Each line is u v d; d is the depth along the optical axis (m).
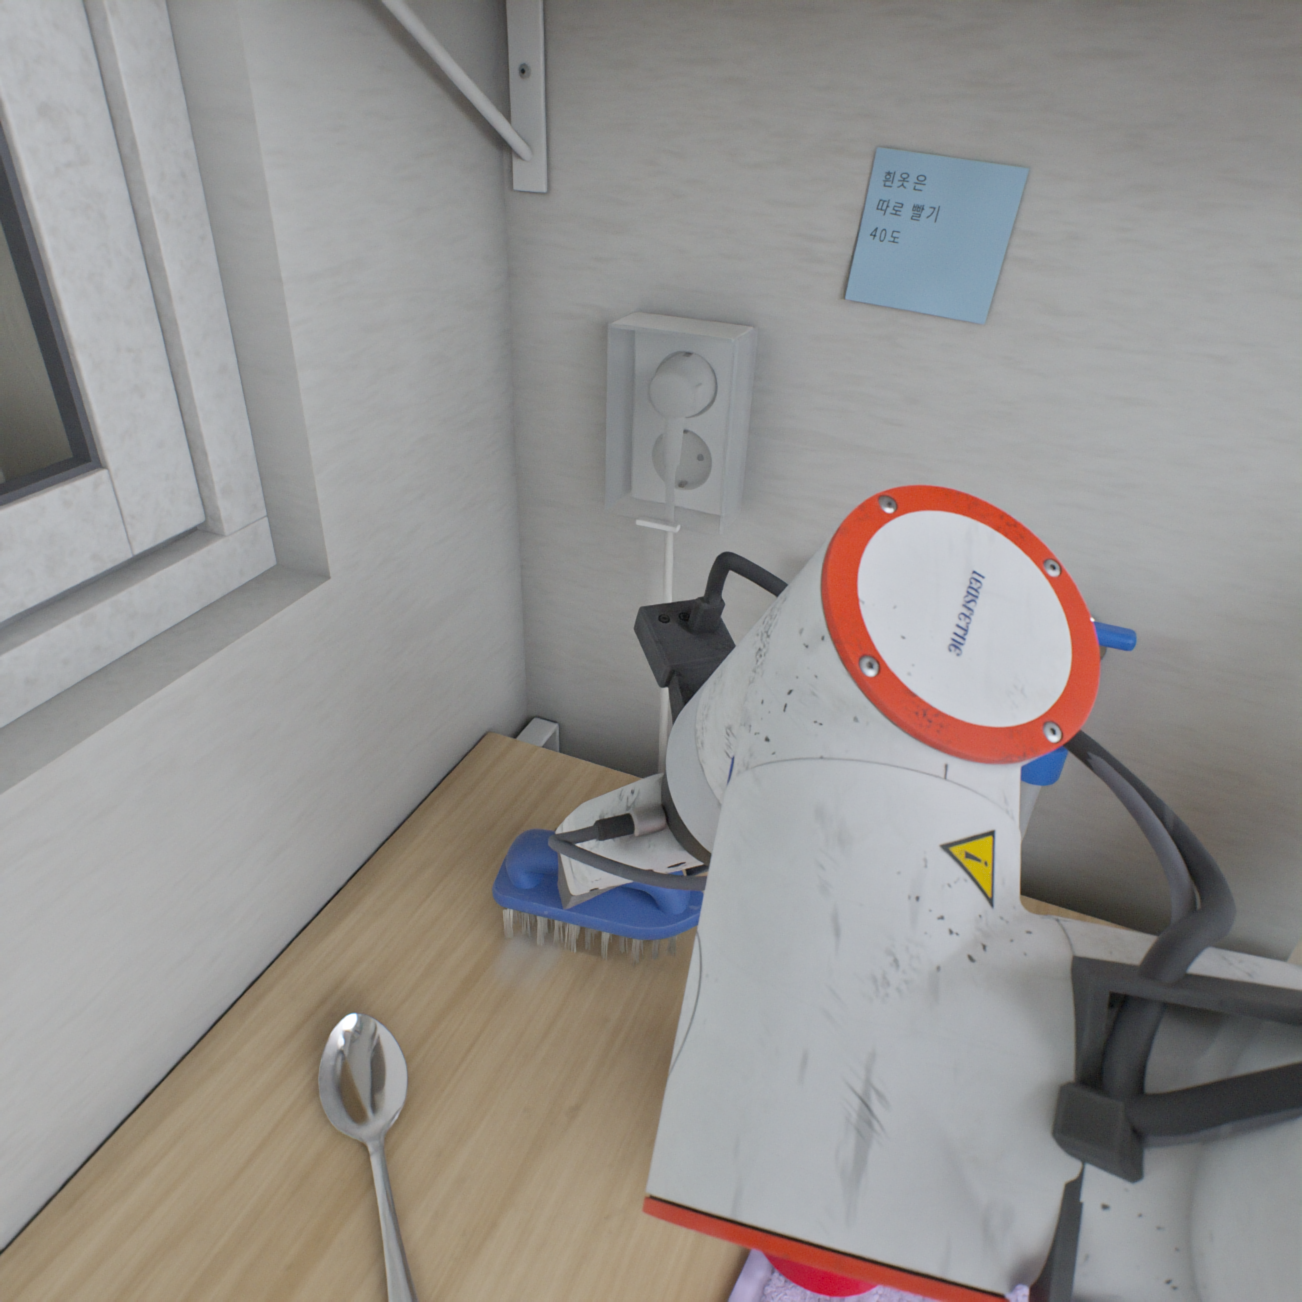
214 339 0.434
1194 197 0.428
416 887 0.571
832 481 0.567
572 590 0.690
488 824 0.620
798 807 0.219
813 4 0.453
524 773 0.665
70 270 0.372
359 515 0.506
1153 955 0.185
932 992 0.191
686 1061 0.206
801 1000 0.193
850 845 0.209
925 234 0.480
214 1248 0.395
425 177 0.492
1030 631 0.238
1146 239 0.443
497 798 0.642
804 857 0.211
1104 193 0.441
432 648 0.609
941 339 0.503
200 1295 0.380
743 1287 0.384
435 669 0.619
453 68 0.456
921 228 0.479
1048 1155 0.177
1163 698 0.546
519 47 0.514
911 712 0.217
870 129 0.469
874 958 0.195
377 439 0.506
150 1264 0.389
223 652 0.435
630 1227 0.406
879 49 0.451
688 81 0.493
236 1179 0.419
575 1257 0.395
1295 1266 0.138
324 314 0.446
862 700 0.221
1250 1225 0.151
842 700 0.227
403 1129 0.441
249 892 0.492
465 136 0.516
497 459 0.631
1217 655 0.522
